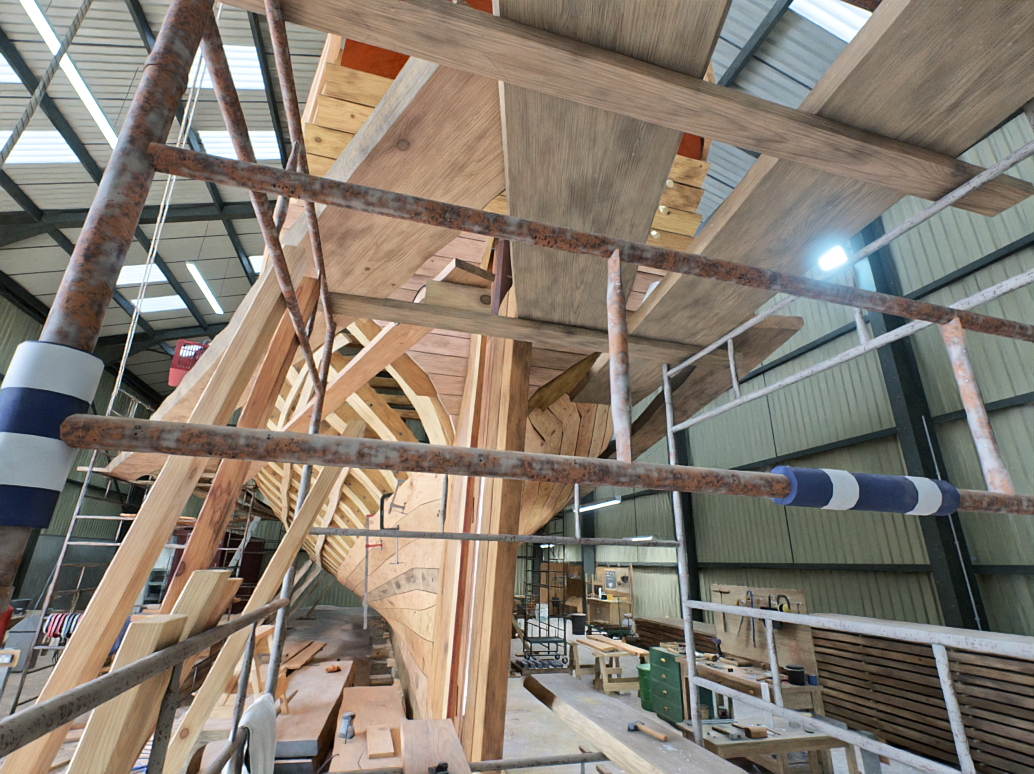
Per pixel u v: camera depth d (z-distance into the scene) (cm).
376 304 222.0
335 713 485.0
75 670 113.5
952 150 138.9
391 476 477.1
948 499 72.5
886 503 69.8
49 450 45.0
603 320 241.5
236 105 83.2
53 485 45.3
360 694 490.6
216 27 71.6
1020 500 78.0
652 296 225.2
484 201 168.2
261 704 168.2
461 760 189.0
